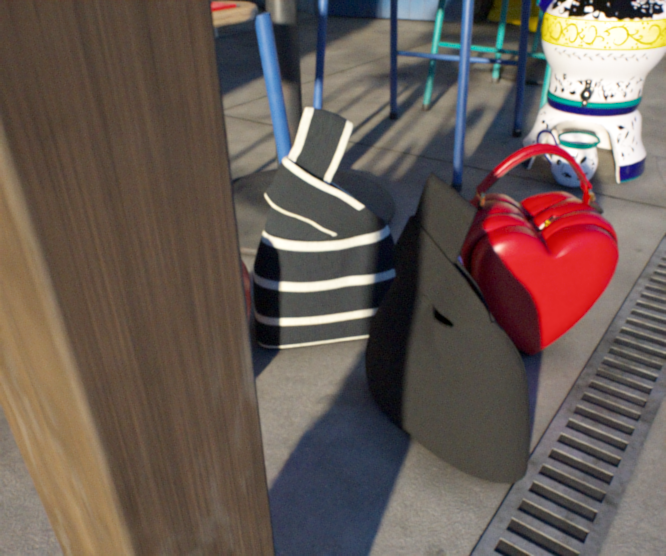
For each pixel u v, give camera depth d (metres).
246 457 0.320
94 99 0.189
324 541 0.617
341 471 0.694
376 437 0.738
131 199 0.211
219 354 0.276
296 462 0.708
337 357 0.874
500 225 0.778
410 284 0.680
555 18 1.303
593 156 1.331
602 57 1.264
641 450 0.708
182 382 0.261
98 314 0.215
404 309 0.685
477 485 0.672
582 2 1.256
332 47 2.930
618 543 0.606
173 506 0.282
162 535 0.282
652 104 1.932
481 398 0.619
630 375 0.817
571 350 0.872
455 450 0.666
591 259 0.765
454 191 0.584
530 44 2.846
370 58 2.680
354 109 1.985
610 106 1.334
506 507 0.642
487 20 3.505
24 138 0.175
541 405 0.777
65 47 0.177
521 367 0.613
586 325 0.923
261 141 1.729
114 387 0.231
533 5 3.027
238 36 3.286
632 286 1.013
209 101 0.226
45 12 0.169
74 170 0.191
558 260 0.764
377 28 3.377
